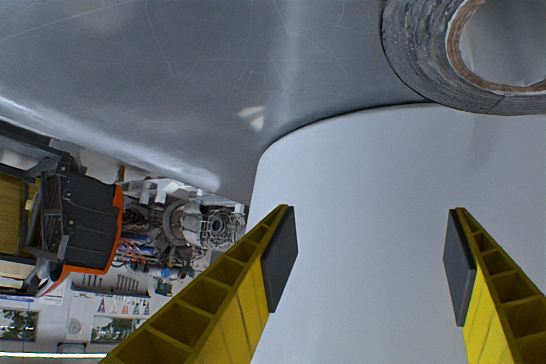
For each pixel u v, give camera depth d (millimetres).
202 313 70
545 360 54
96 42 128
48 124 224
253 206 214
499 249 78
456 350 107
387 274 126
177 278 2721
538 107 52
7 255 2033
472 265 77
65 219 1595
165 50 132
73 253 2105
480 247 88
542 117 130
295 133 185
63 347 6263
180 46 129
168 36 123
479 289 72
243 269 84
